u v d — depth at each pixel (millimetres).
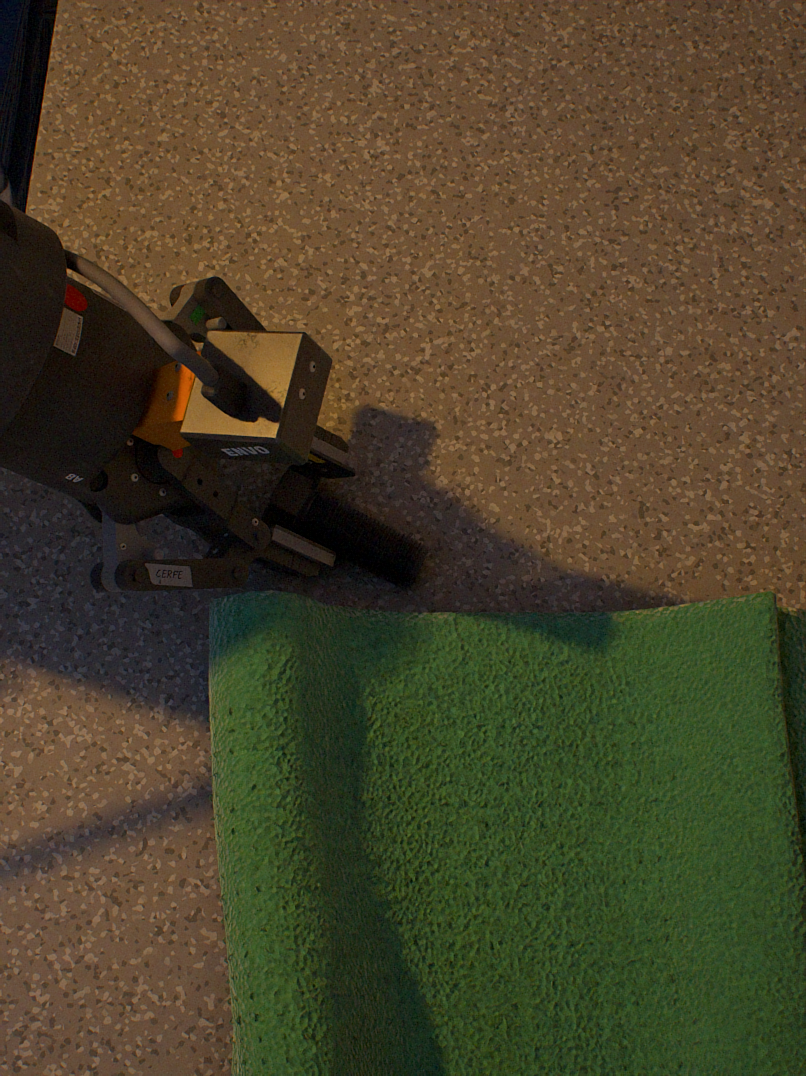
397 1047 602
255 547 666
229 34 812
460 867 634
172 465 631
